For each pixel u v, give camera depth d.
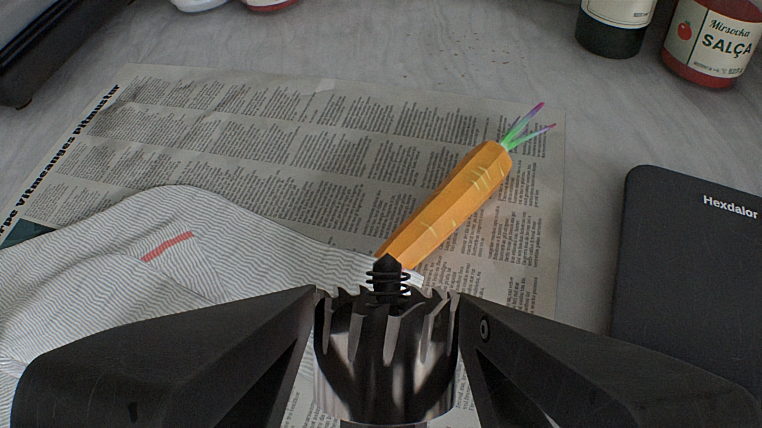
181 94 0.402
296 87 0.395
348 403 0.098
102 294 0.273
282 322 0.090
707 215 0.269
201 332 0.069
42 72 0.408
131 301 0.270
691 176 0.290
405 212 0.307
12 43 0.392
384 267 0.114
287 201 0.318
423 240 0.261
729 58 0.338
